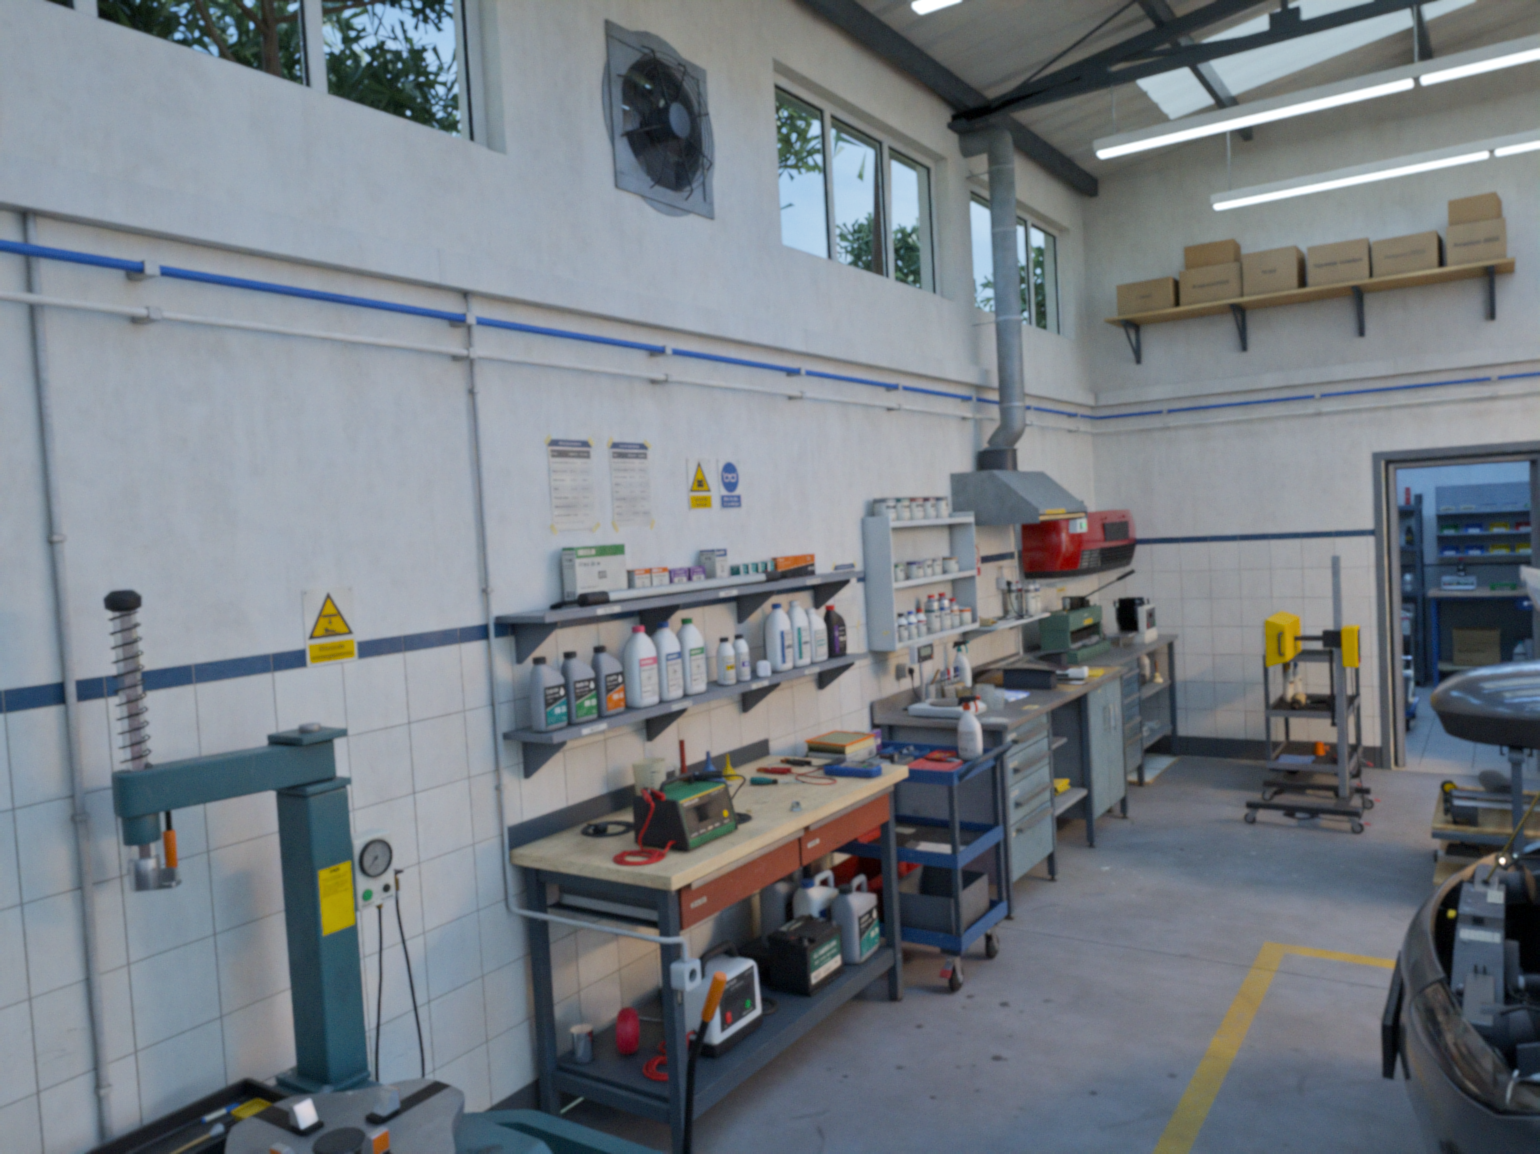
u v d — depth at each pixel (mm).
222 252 2725
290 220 2812
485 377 3416
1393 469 7373
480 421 3396
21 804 2332
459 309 3338
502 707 3444
